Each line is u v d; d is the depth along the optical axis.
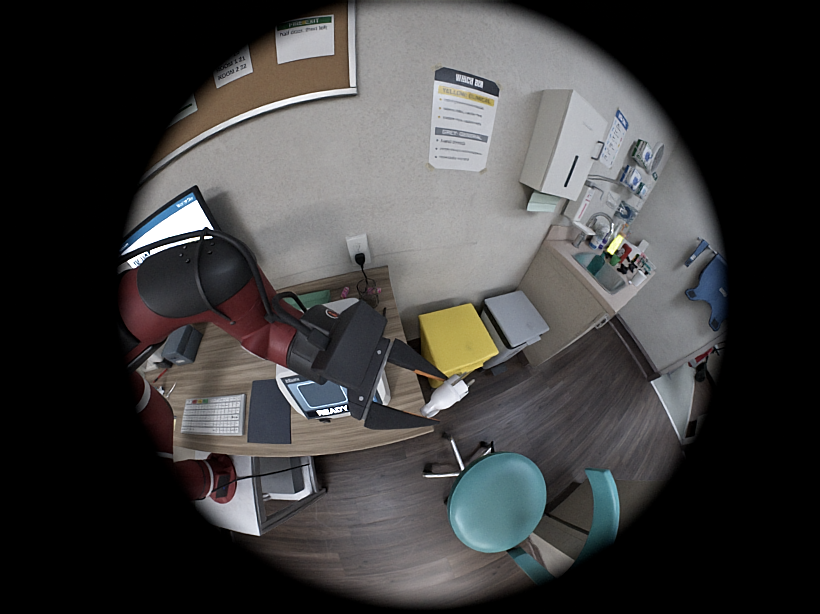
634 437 0.682
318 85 0.190
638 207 0.885
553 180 0.440
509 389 1.127
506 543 0.220
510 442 0.878
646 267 0.934
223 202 0.281
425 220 0.591
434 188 0.506
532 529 0.240
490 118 0.351
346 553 0.370
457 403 1.068
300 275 0.580
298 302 0.212
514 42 0.160
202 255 0.077
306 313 0.186
